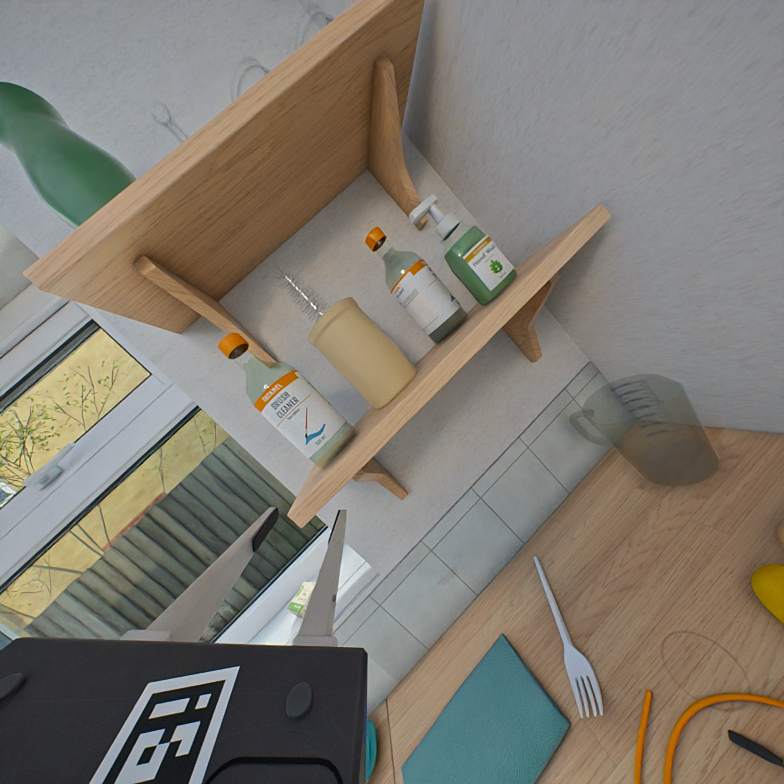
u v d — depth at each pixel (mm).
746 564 310
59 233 418
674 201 290
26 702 59
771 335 310
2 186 406
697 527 366
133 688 62
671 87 239
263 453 470
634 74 249
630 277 379
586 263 411
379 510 502
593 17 243
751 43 199
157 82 430
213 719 57
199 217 307
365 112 372
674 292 352
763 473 358
